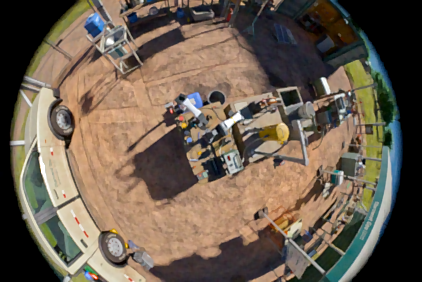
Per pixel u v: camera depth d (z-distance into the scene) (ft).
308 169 7.776
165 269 7.020
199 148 4.721
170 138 6.489
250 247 7.668
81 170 5.800
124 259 5.344
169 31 5.896
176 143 6.542
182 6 5.506
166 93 6.294
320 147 7.865
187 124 4.471
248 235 7.501
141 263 5.747
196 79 6.421
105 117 5.901
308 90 7.394
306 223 8.425
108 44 3.224
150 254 6.775
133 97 6.069
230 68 6.585
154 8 4.243
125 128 6.142
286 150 7.347
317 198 8.311
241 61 6.624
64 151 4.051
